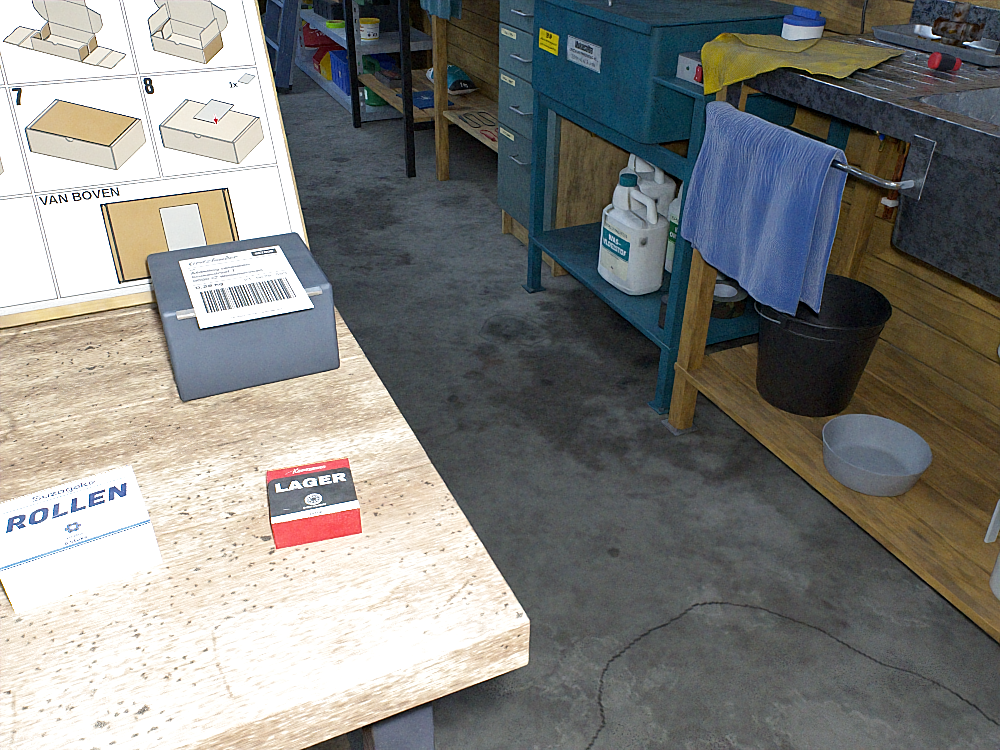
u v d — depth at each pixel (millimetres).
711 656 1503
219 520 506
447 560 480
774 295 1516
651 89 1890
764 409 1852
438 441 2035
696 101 1760
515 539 1751
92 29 700
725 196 1573
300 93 4855
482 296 2694
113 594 455
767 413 1839
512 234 3129
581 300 2679
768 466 1969
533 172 2530
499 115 2893
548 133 2594
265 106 755
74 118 698
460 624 441
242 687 406
